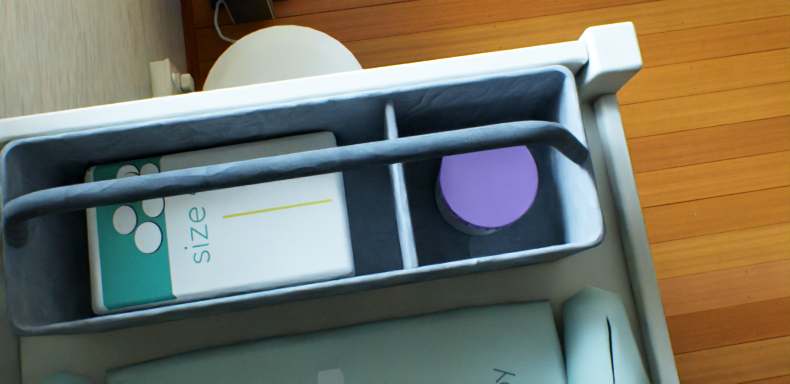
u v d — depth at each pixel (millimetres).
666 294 1459
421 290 550
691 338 1443
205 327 538
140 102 499
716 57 1566
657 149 1520
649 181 1505
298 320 542
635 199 548
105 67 947
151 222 492
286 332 540
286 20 1547
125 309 484
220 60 1087
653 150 1519
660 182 1506
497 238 555
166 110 498
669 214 1493
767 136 1535
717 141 1528
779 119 1543
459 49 1548
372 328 517
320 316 543
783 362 1441
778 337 1450
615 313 496
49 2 790
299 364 509
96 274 484
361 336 514
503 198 496
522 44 1556
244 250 490
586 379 491
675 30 1576
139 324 505
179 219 493
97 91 903
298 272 489
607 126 559
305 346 511
